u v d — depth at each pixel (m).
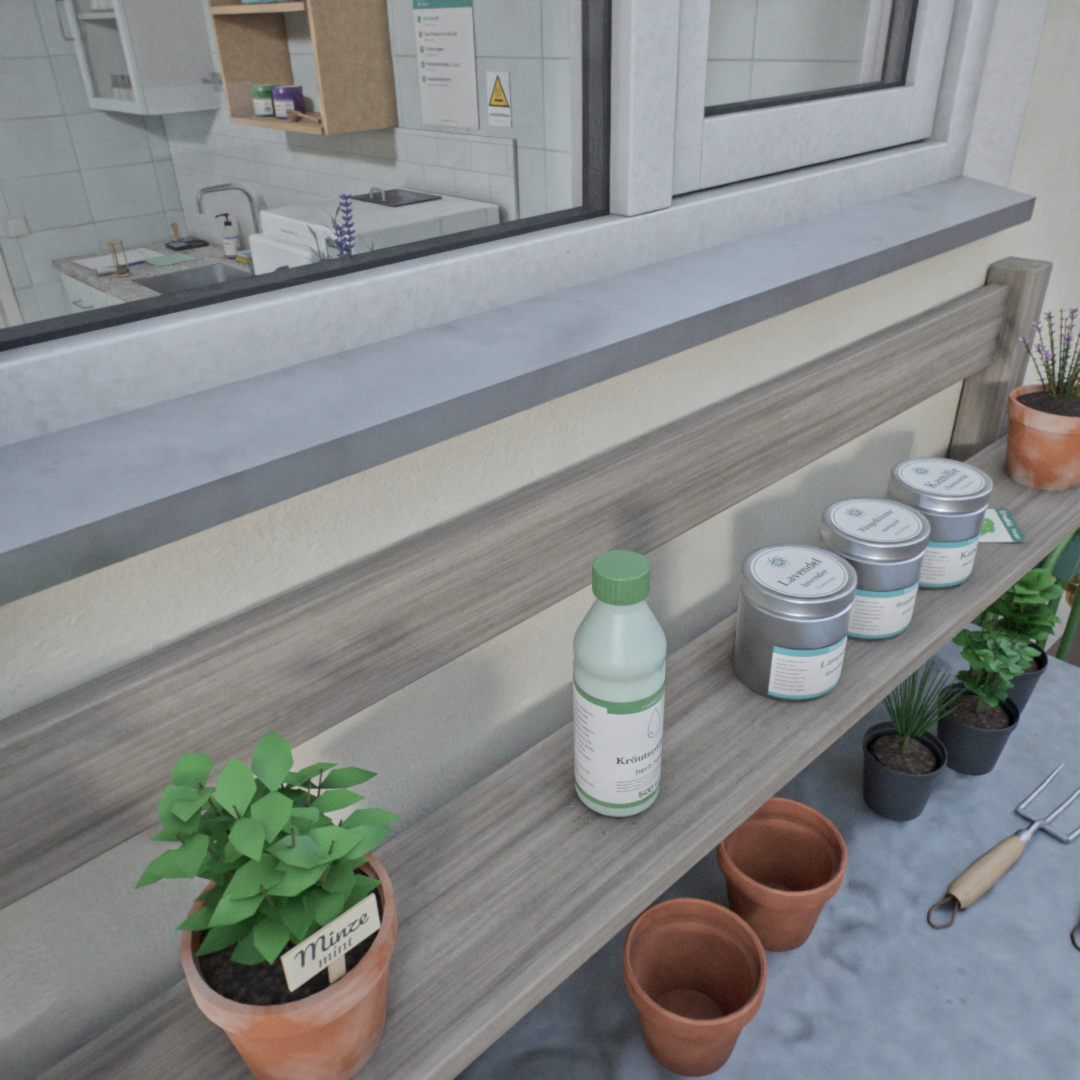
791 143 0.900
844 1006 0.870
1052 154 1.141
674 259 0.808
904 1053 0.830
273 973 0.462
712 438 0.790
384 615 0.602
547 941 0.575
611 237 0.749
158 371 0.536
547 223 0.726
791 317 0.873
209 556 0.540
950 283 1.078
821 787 1.111
